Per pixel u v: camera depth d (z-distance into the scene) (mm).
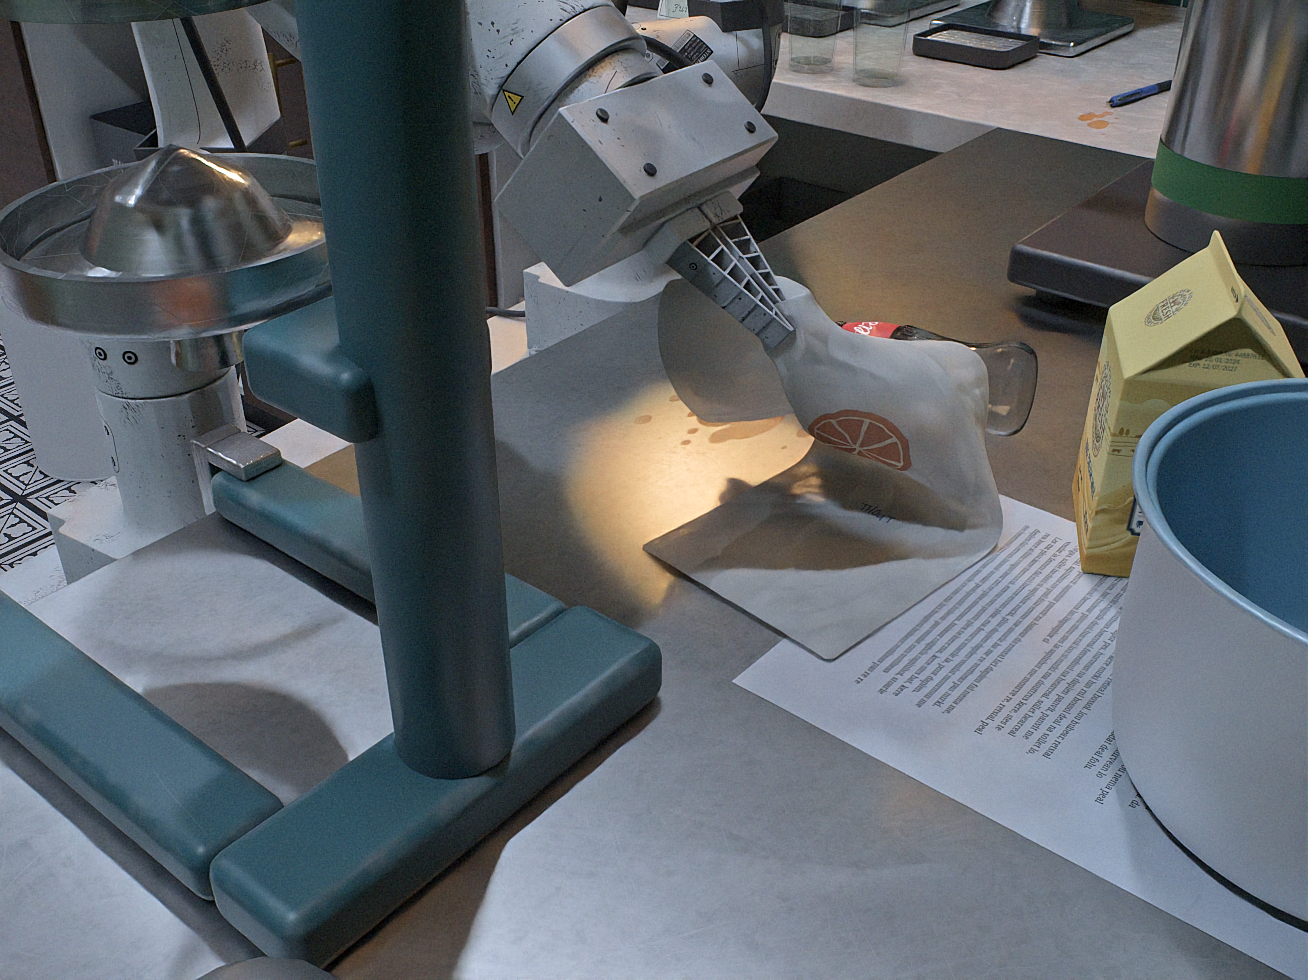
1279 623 379
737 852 465
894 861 462
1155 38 1572
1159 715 447
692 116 580
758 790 492
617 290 1087
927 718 526
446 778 454
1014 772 499
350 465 695
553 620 534
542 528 644
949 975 420
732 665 554
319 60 326
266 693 537
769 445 715
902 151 2094
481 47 563
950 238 986
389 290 355
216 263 419
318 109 335
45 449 2379
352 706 531
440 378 372
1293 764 400
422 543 400
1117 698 485
